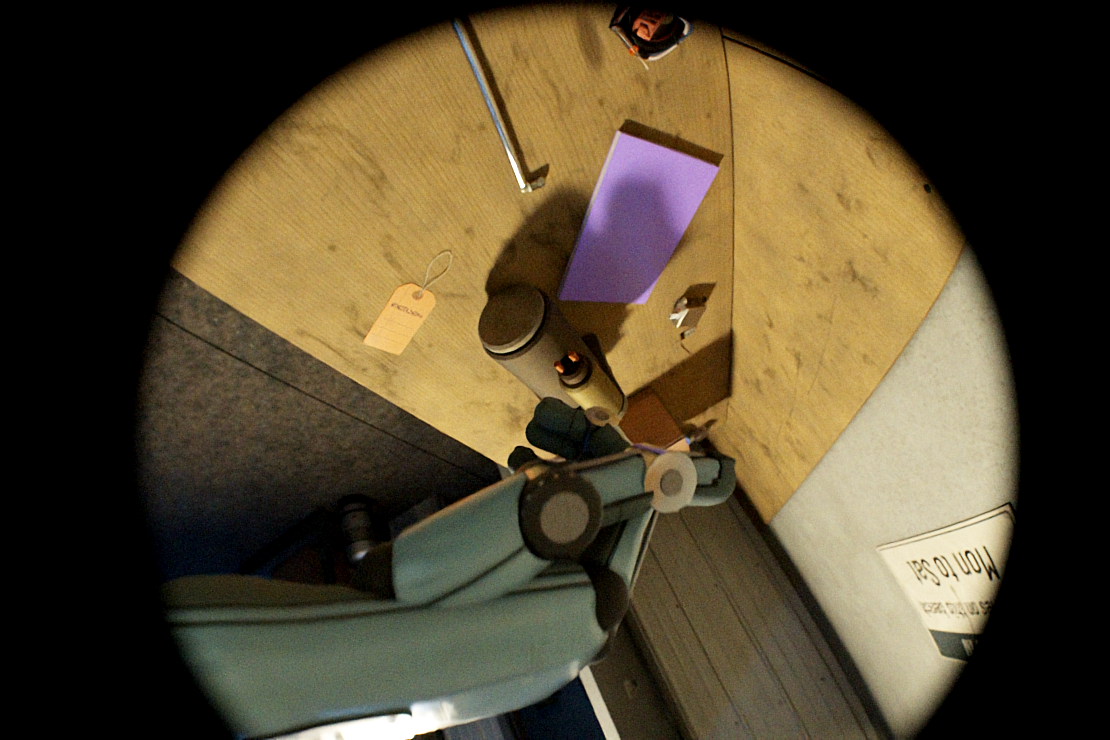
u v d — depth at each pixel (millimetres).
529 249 491
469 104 327
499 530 92
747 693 1739
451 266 465
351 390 1655
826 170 357
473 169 381
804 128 345
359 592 85
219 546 2113
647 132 418
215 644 65
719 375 1023
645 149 425
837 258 425
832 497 848
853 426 613
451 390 648
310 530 2217
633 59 342
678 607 1974
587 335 675
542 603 93
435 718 93
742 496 1828
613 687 1335
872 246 362
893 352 420
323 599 81
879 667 1083
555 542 99
